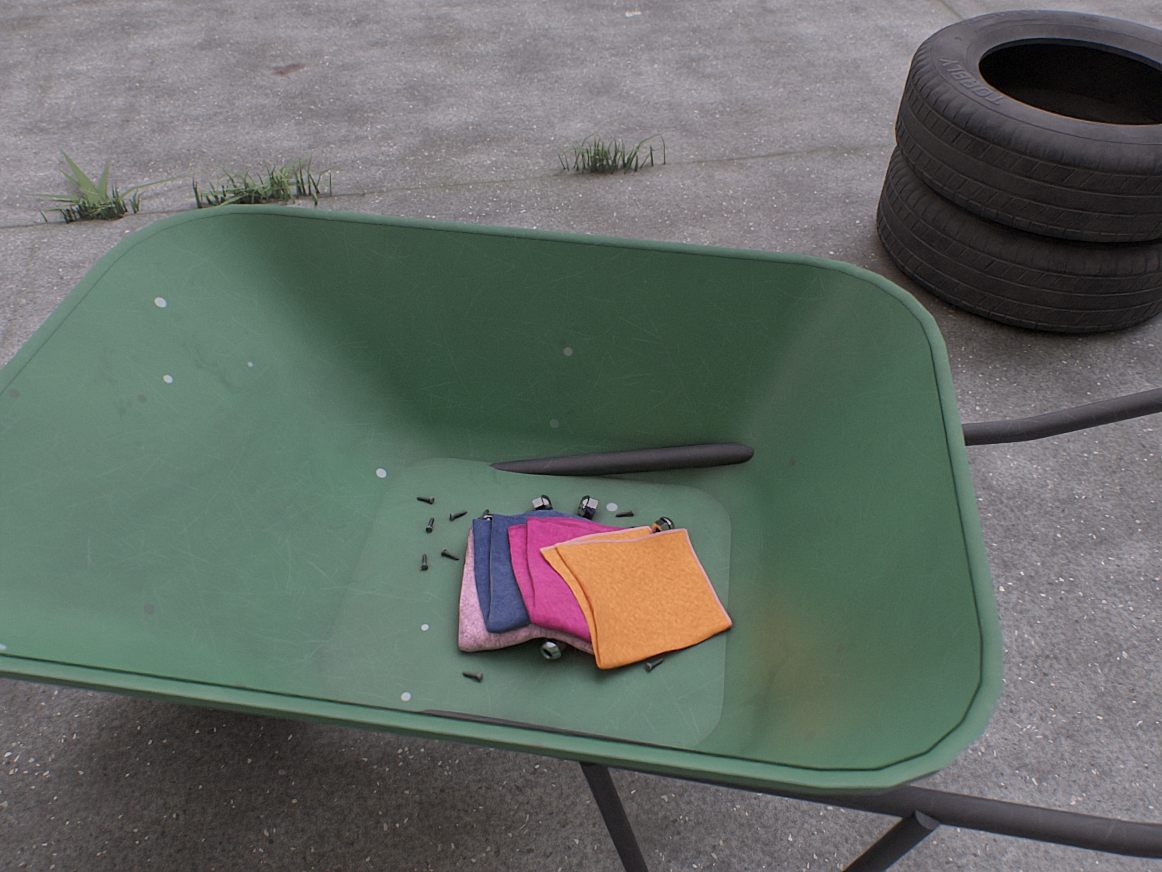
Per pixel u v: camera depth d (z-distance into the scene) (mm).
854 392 992
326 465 1064
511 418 1119
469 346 1092
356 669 927
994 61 2046
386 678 921
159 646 833
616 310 1055
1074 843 736
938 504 795
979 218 1772
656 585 991
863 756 671
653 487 1103
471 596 964
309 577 978
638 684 921
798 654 871
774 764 632
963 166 1700
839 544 896
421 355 1104
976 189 1701
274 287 1082
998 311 1820
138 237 1025
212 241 1060
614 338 1067
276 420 1045
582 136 2261
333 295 1090
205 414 986
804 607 898
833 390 1014
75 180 2151
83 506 854
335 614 971
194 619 876
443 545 1038
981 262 1777
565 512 1074
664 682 923
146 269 1015
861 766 635
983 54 1852
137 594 851
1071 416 1030
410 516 1066
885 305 979
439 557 1026
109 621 817
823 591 883
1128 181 1579
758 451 1077
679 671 932
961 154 1693
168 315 1010
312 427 1074
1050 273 1729
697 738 882
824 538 923
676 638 949
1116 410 1017
